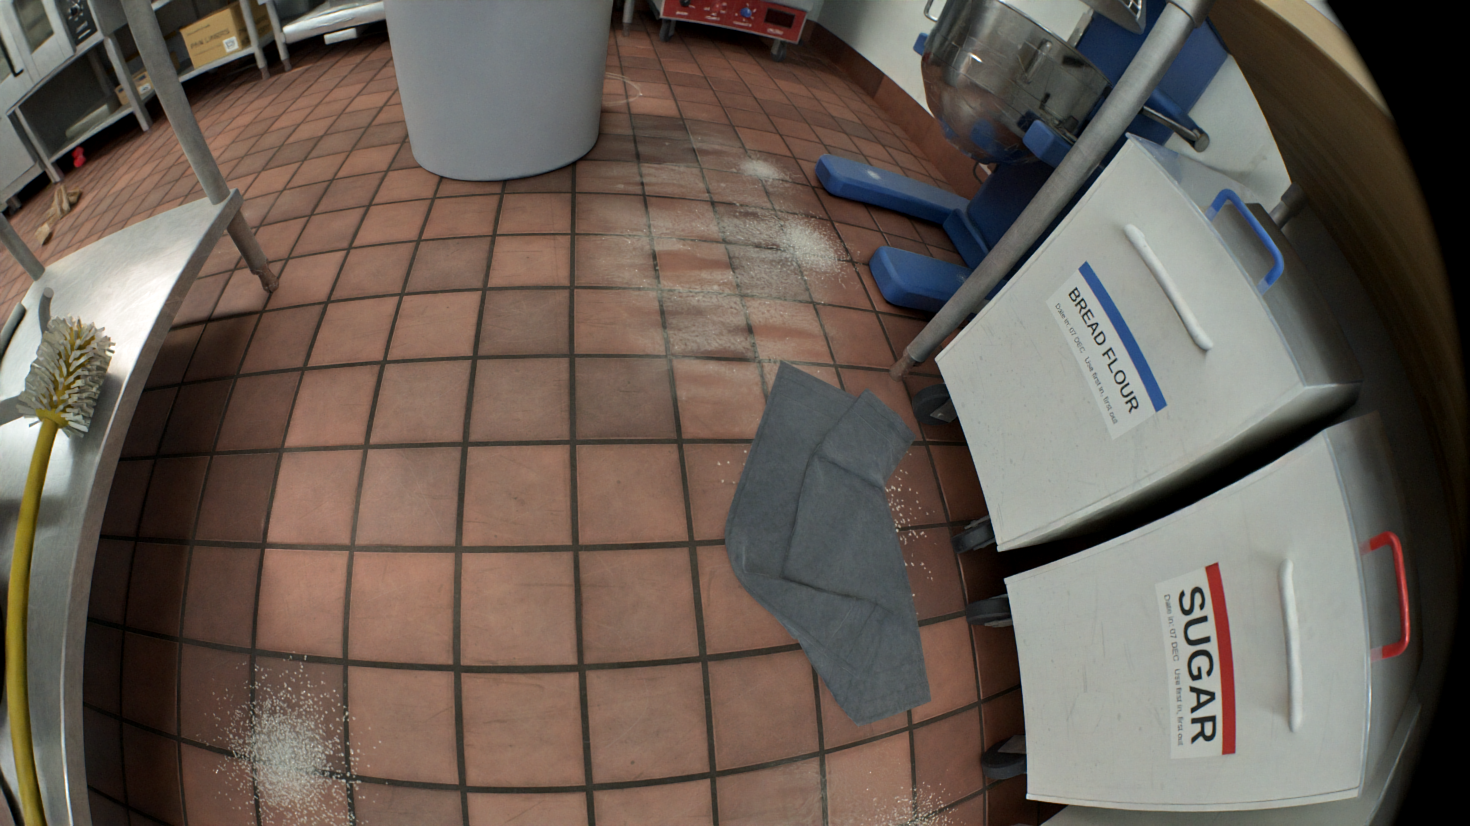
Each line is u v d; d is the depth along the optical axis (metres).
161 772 0.382
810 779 0.514
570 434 0.674
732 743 0.528
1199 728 0.184
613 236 0.852
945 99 0.577
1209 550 0.218
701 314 0.792
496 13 0.532
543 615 0.570
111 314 0.405
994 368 0.534
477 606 0.564
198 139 0.397
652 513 0.639
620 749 0.514
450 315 0.736
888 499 0.690
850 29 1.498
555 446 0.662
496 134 0.777
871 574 0.634
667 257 0.843
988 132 0.558
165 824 0.349
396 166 0.913
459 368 0.696
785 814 0.493
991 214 0.872
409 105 0.733
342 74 1.205
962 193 1.203
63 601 0.259
